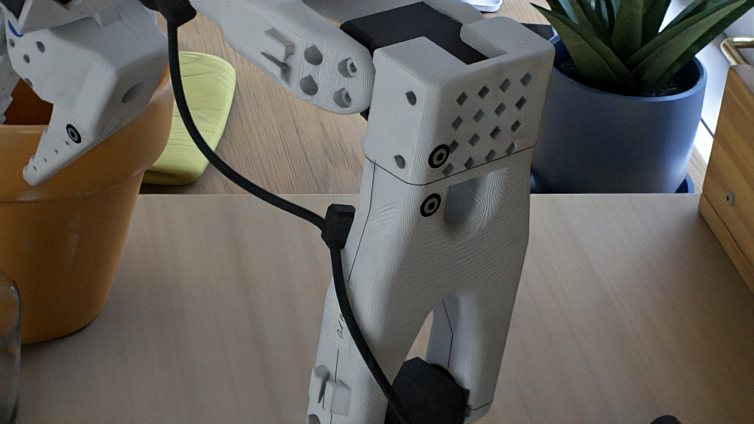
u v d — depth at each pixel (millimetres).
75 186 854
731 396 945
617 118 1250
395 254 560
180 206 1044
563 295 1008
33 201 851
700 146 1544
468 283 590
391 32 565
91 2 681
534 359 954
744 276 1036
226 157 1344
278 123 1395
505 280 602
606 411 923
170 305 961
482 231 581
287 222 1042
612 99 1245
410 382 619
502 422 907
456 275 583
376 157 558
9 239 872
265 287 984
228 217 1040
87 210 877
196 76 1406
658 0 1256
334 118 1411
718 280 1037
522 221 592
